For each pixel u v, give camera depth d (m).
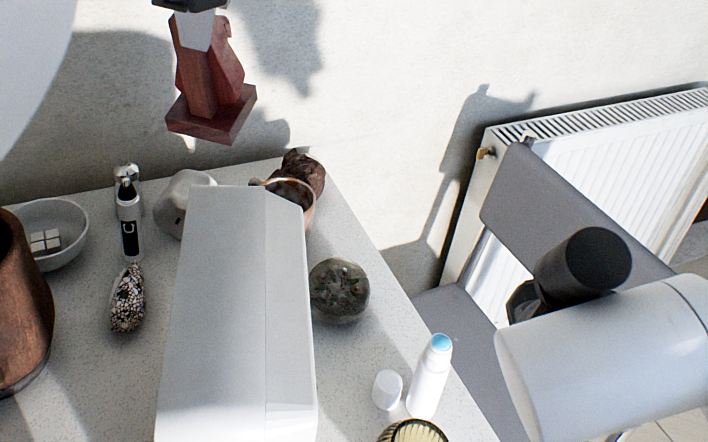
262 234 0.546
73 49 0.798
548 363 0.317
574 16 1.134
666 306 0.324
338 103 1.027
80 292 0.753
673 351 0.310
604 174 1.290
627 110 1.272
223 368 0.434
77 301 0.742
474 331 1.082
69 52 0.798
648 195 1.427
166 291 0.766
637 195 1.396
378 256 0.849
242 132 0.982
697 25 1.297
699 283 0.331
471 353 1.044
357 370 0.700
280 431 0.417
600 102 1.314
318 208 0.918
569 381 0.311
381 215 1.236
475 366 1.024
